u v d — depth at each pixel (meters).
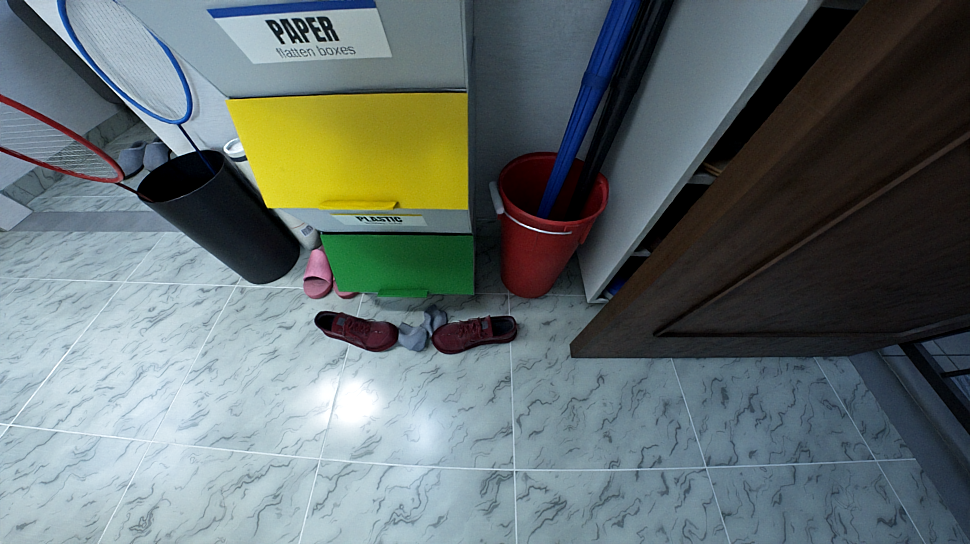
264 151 0.374
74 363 0.682
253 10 0.234
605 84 0.441
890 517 0.496
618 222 0.579
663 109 0.423
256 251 0.731
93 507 0.511
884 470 0.542
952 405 0.572
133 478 0.543
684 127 0.377
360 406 0.640
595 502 0.533
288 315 0.772
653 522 0.511
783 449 0.574
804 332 0.525
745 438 0.590
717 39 0.313
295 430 0.607
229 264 0.732
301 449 0.586
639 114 0.493
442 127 0.352
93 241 0.940
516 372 0.686
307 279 0.818
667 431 0.604
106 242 0.936
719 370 0.679
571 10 0.429
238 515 0.515
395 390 0.662
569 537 0.502
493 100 0.564
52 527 0.489
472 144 0.470
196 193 0.554
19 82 1.028
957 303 0.400
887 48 0.137
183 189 0.665
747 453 0.573
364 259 0.606
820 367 0.676
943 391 0.587
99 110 1.300
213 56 0.280
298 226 0.809
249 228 0.687
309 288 0.798
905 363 0.675
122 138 1.368
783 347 0.613
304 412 0.629
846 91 0.156
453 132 0.356
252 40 0.263
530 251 0.595
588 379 0.674
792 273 0.337
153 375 0.669
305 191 0.407
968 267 0.311
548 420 0.623
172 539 0.489
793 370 0.673
